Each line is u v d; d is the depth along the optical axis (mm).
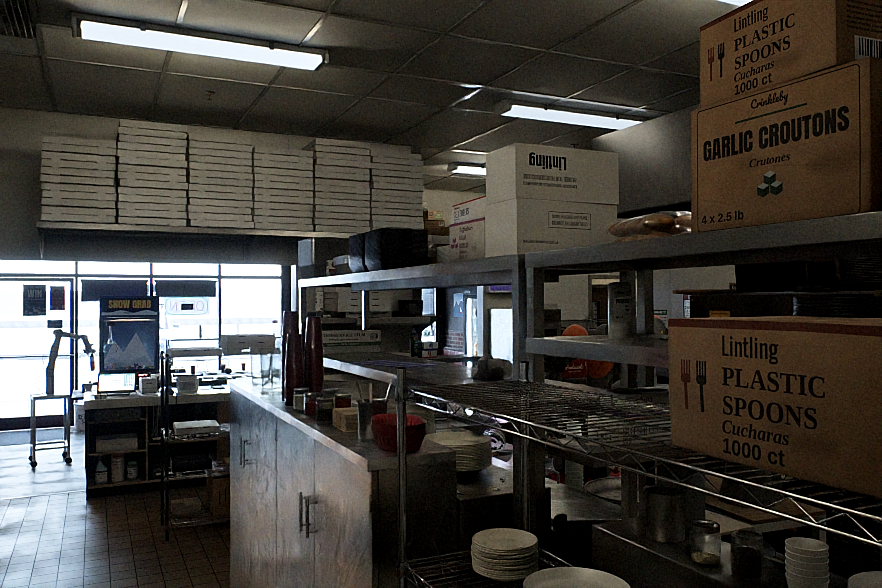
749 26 1524
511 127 5563
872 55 1363
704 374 1049
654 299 9834
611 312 2043
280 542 3063
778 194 1436
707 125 1595
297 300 5727
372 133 5736
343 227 5449
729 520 2776
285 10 3316
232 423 4126
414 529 2109
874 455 820
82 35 3414
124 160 4780
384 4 3256
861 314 1164
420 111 5083
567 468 3041
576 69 4182
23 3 3201
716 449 1028
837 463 861
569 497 2723
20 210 4925
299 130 5623
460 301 12615
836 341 864
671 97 4743
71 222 4656
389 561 2074
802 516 2912
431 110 5058
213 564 4994
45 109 4978
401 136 5845
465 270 2485
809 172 1377
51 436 9824
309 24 3485
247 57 3730
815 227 1279
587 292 9517
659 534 1779
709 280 8956
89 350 8635
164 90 4550
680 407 1093
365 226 5530
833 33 1335
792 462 916
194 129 5421
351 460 2172
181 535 5623
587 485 3042
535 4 3265
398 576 1895
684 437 1086
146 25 3451
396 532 2085
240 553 3899
